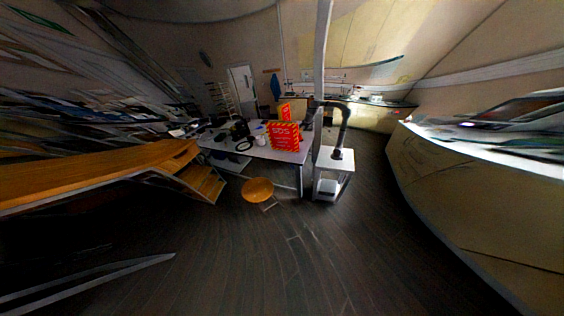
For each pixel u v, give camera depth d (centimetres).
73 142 331.4
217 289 87.8
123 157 90.5
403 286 85.2
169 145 107.1
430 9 172.0
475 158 85.5
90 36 393.1
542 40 145.4
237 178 188.0
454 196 90.6
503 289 84.5
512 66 142.7
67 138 345.4
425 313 81.4
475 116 118.2
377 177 166.9
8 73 347.2
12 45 351.0
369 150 223.3
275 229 119.8
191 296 89.2
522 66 138.6
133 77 423.1
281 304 79.9
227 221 126.0
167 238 117.3
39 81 357.6
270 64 277.4
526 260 77.8
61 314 102.1
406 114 219.0
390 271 88.2
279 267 89.7
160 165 87.0
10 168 84.6
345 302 79.5
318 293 81.0
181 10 255.8
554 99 101.4
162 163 87.9
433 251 98.3
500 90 143.2
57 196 68.9
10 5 358.0
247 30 246.6
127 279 104.0
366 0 190.6
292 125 89.2
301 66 239.9
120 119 233.9
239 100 412.1
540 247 75.3
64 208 167.6
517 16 169.1
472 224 86.0
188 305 87.4
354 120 277.0
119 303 97.2
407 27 178.0
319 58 68.1
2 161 264.7
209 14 246.9
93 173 75.9
